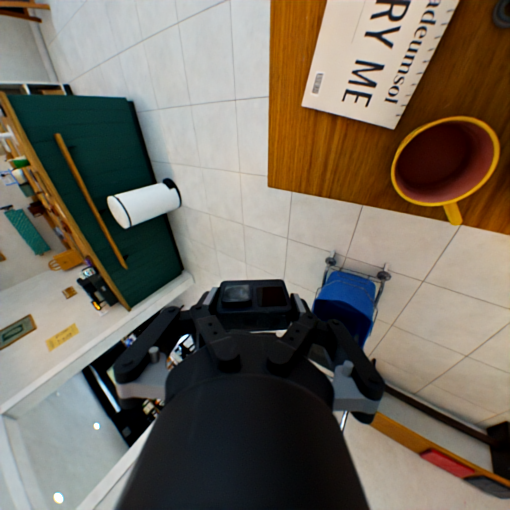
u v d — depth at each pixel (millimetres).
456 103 211
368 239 1084
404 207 296
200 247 2237
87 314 2158
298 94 301
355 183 320
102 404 5343
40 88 2151
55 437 2549
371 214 1009
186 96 1300
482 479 911
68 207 1471
